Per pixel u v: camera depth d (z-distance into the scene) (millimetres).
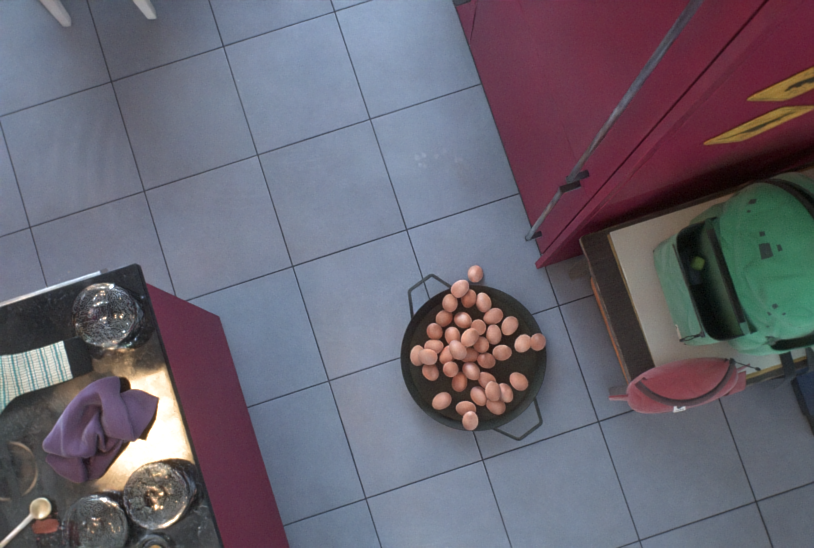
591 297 2871
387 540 2794
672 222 2228
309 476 2815
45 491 1918
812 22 1074
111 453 1899
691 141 1574
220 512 2067
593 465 2815
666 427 2827
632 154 1620
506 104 2536
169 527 1909
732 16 1098
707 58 1201
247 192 2912
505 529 2797
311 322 2867
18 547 1906
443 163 2920
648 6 1338
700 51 1215
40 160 2926
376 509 2804
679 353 2194
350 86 2948
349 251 2890
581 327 2861
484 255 2887
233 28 2971
